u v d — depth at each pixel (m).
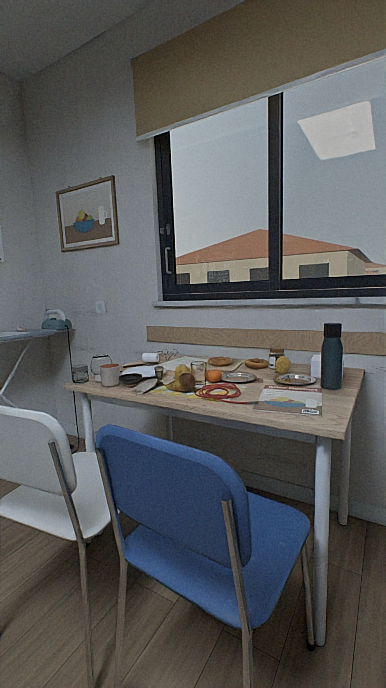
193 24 1.618
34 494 1.100
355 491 1.574
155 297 2.001
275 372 1.406
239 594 0.610
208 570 0.776
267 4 1.382
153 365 1.670
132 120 1.886
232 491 0.561
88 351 2.389
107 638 1.071
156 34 1.727
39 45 1.974
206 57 1.549
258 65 1.438
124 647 1.042
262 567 0.776
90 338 2.356
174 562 0.800
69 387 1.384
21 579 1.307
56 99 2.160
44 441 0.833
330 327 1.146
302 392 1.145
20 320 2.395
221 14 1.486
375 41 1.218
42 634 1.092
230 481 0.560
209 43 1.531
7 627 1.120
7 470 0.944
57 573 1.329
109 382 1.310
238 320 1.745
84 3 1.701
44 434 0.824
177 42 1.610
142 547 0.849
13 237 2.321
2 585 1.284
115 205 2.030
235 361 1.633
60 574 1.324
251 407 1.033
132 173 1.944
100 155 2.046
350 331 1.474
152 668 0.981
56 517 0.977
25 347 2.255
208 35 1.528
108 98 1.947
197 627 1.095
